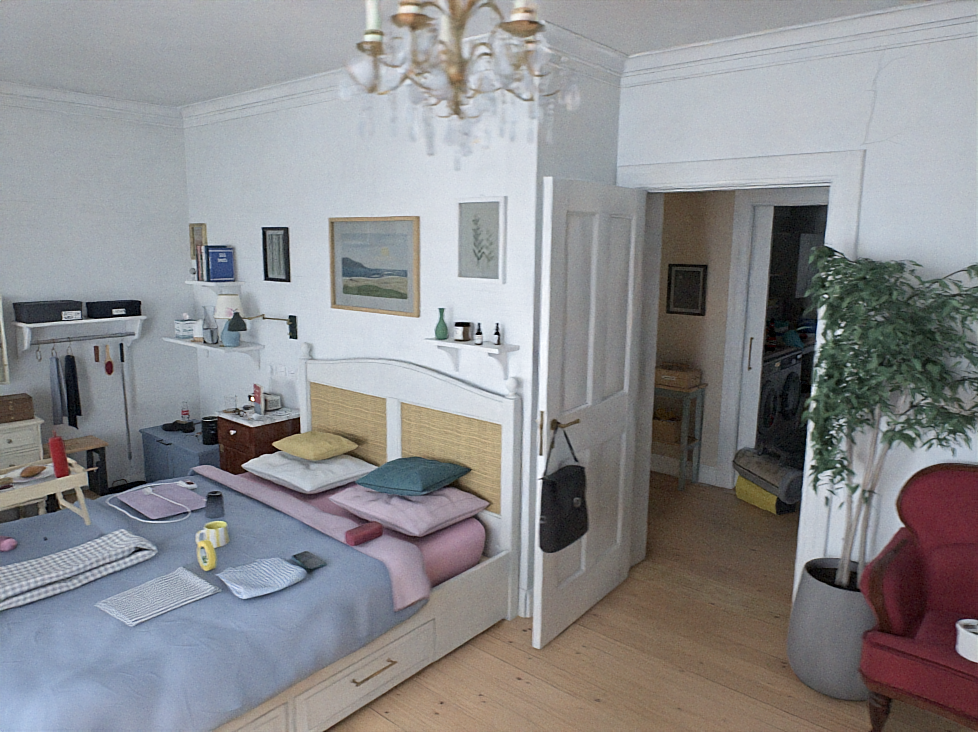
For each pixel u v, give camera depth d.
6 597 2.379
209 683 2.146
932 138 2.721
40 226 4.397
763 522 4.648
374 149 3.751
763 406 5.746
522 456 3.343
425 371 3.601
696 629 3.353
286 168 4.278
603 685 2.923
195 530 3.038
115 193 4.710
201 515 3.212
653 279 3.777
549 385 2.971
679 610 3.525
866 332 2.518
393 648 2.818
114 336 4.675
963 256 2.702
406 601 2.748
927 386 2.443
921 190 2.765
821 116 2.964
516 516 3.347
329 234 4.040
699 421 5.306
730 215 5.036
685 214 5.252
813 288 2.768
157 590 2.498
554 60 3.102
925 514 2.685
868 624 2.755
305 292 4.306
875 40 2.804
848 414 2.667
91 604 2.418
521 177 3.149
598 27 2.959
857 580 2.896
